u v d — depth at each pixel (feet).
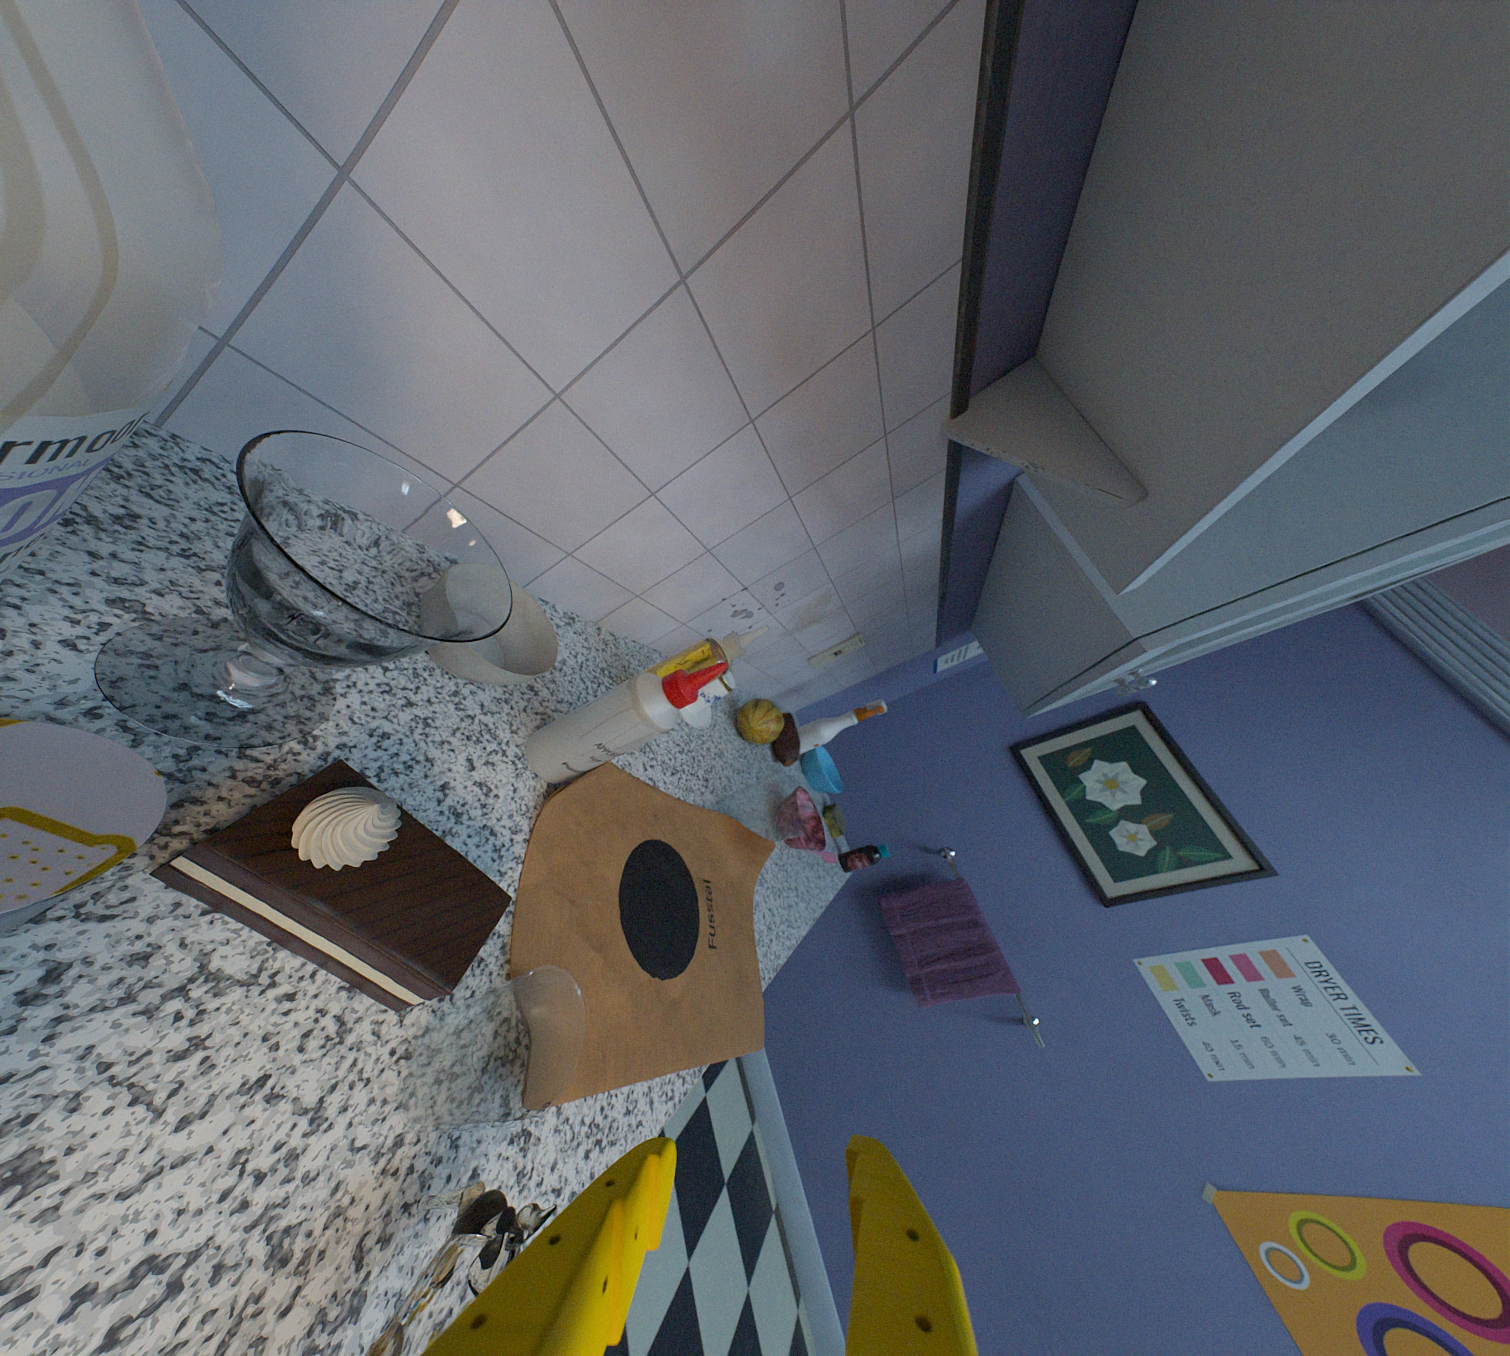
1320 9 0.617
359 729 0.862
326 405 0.855
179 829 0.630
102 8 0.280
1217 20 0.702
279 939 0.650
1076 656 2.126
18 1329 0.458
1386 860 3.958
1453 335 1.465
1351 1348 3.719
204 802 0.658
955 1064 4.898
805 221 0.837
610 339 0.896
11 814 0.450
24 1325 0.460
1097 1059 4.449
